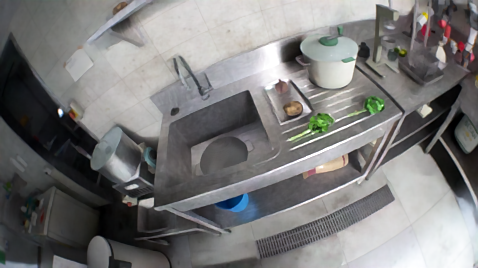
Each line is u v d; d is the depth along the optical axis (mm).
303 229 1206
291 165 659
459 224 607
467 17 351
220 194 757
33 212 1043
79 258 965
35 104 2248
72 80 761
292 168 723
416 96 610
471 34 335
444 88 557
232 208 1107
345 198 1231
